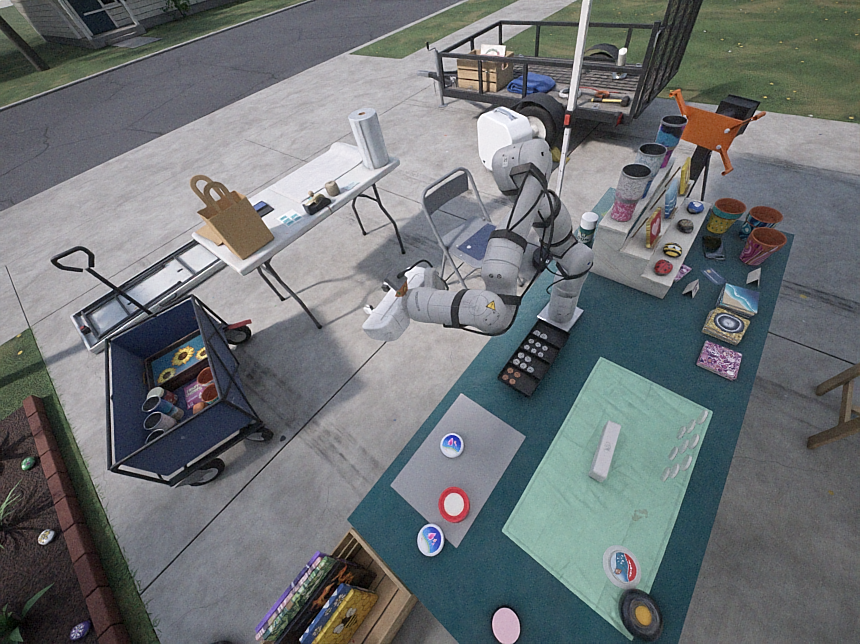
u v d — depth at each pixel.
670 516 0.811
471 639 0.723
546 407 1.019
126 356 1.830
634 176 1.076
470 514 0.870
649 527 0.803
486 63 3.254
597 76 3.320
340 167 2.154
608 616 0.717
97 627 1.366
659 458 0.892
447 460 0.961
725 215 1.289
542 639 0.709
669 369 1.042
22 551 1.615
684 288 1.224
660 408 0.972
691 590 0.725
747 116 1.736
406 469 0.960
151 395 1.701
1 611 1.466
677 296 1.206
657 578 0.745
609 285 1.278
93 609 1.407
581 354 1.114
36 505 1.751
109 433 1.422
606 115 2.825
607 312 1.203
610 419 0.972
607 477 0.881
